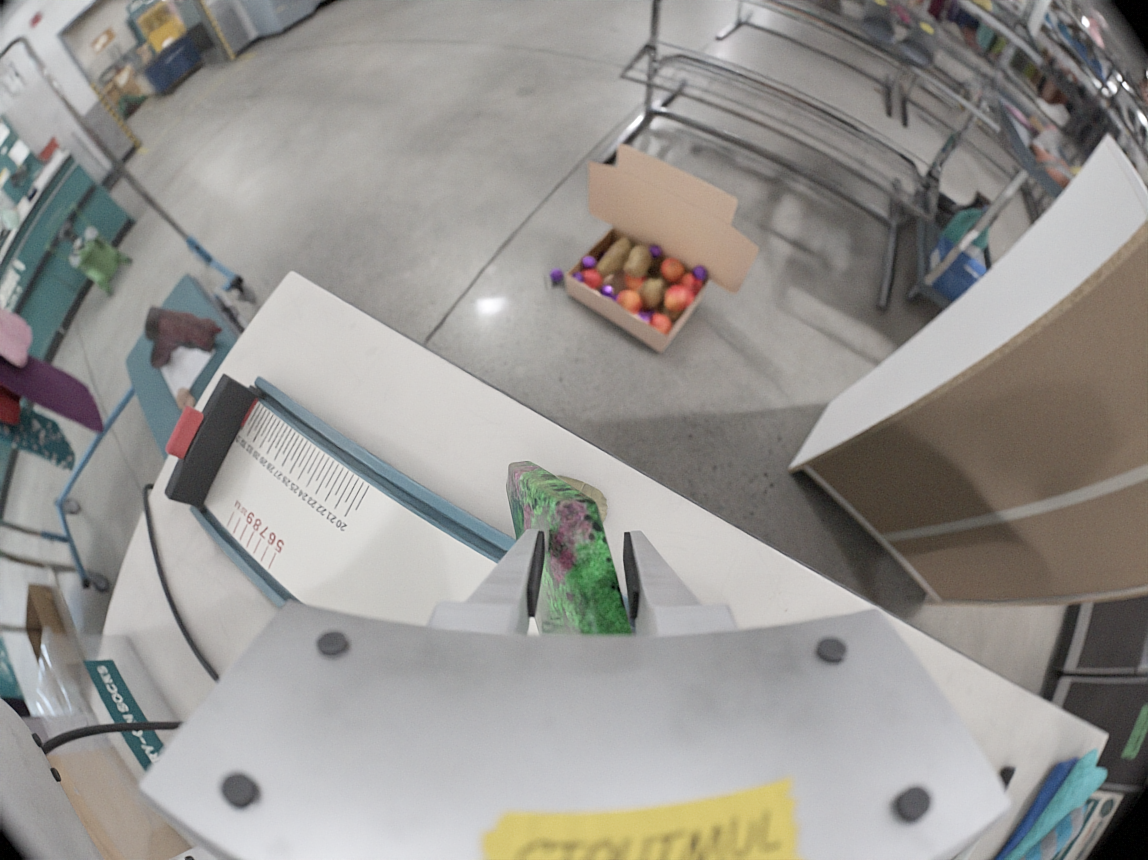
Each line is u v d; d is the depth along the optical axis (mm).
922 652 212
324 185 1625
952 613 900
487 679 60
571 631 126
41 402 691
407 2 2595
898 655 53
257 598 258
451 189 1521
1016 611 842
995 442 459
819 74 1816
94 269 1440
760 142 1547
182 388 769
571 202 1452
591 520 127
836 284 1288
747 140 1443
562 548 128
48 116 1111
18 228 881
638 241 1263
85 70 1218
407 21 2348
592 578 118
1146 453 160
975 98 740
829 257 1326
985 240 958
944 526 689
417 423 294
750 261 1020
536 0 2288
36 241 1090
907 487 732
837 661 55
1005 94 619
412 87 1866
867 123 1637
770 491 1091
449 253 1410
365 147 1693
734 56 1854
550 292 1328
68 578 1085
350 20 2611
